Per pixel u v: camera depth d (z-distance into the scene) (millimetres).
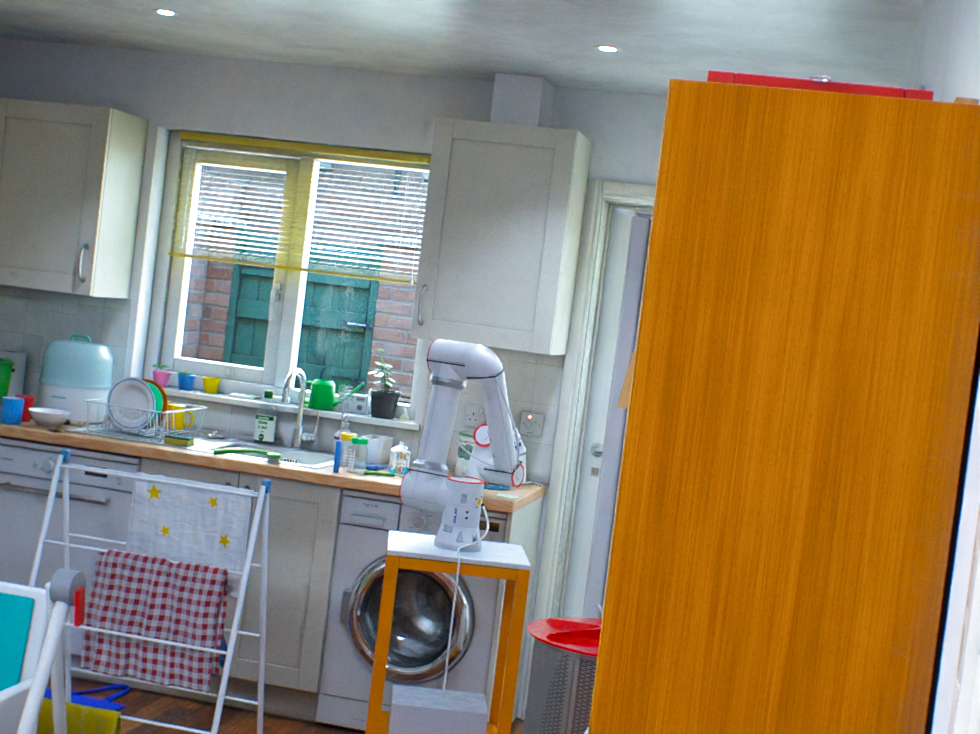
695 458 1299
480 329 5320
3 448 5462
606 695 1320
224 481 5306
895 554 1264
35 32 5827
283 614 5274
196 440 5667
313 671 5244
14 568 5464
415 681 5152
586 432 5784
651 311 1306
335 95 5800
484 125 5305
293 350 5984
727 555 1295
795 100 1276
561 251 5252
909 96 1322
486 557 4483
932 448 1256
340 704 5245
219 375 6064
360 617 5181
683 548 1303
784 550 1284
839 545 1274
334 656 5245
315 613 5239
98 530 5389
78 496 5340
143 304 6038
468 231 5332
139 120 5890
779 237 1281
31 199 5735
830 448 1274
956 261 1249
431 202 5352
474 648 5135
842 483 1272
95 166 5667
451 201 5344
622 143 5560
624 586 1315
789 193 1278
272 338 6012
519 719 5656
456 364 4628
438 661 5116
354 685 5231
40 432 5416
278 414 5867
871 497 1267
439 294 5359
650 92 5460
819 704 1280
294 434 5763
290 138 5843
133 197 5923
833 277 1271
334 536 5220
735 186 1288
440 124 5340
